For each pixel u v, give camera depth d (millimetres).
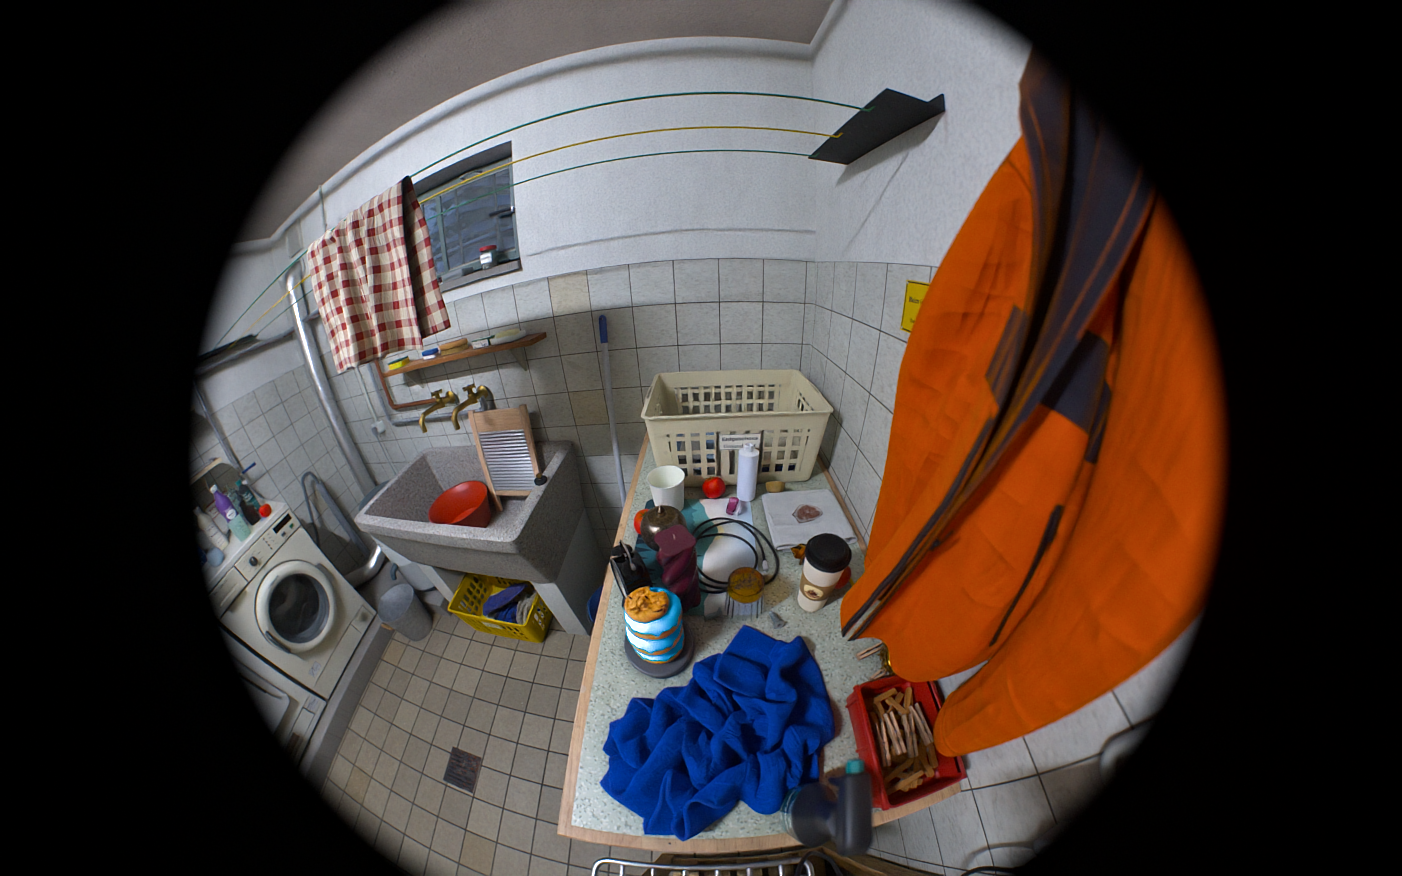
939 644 267
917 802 229
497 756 755
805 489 893
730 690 437
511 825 525
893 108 269
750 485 828
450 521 1213
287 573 564
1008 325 175
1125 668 56
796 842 219
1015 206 149
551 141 664
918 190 366
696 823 232
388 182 592
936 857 182
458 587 1236
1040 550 173
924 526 254
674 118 662
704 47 506
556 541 1085
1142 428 75
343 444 1096
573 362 1102
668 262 933
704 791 265
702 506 843
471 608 1280
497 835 472
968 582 238
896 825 315
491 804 573
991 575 212
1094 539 105
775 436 821
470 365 1073
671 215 848
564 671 1155
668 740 329
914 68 228
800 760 300
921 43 181
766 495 840
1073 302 108
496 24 252
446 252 894
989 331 232
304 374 943
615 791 271
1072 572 120
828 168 673
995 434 190
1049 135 71
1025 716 120
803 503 810
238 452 517
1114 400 103
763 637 520
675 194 810
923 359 311
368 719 656
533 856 443
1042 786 112
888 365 589
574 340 1058
